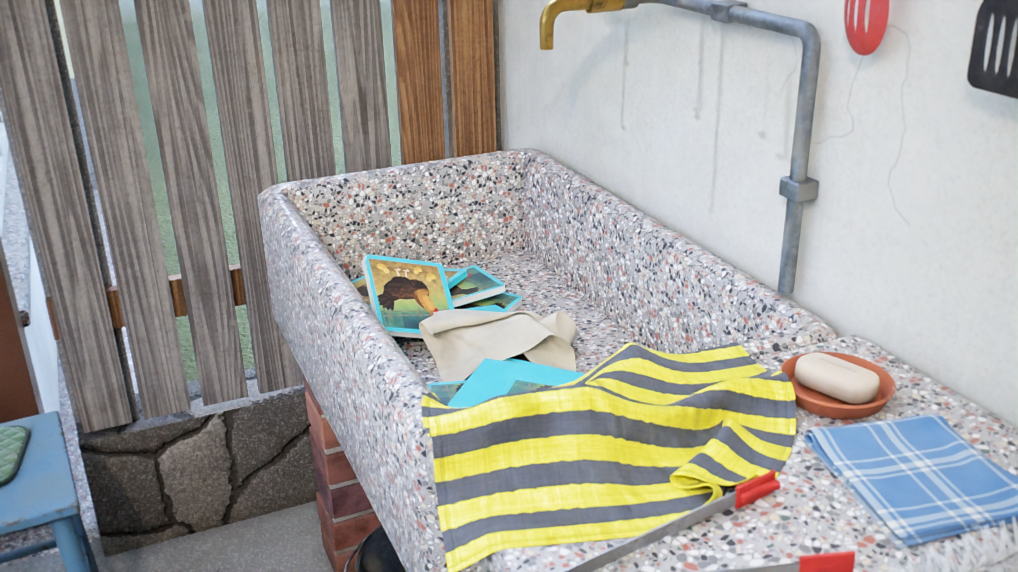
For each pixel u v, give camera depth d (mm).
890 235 1118
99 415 1935
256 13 1772
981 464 922
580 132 1771
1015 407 1002
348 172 1958
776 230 1306
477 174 1861
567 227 1769
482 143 2055
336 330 1293
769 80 1262
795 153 1193
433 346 1554
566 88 1790
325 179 1761
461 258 1916
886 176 1106
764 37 1255
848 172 1161
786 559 821
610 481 903
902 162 1081
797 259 1277
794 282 1266
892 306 1136
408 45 1910
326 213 1766
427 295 1635
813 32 1137
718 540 844
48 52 1658
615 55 1607
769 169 1296
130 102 1741
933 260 1066
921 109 1042
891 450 952
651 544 841
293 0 1790
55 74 1675
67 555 1572
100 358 1893
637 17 1524
